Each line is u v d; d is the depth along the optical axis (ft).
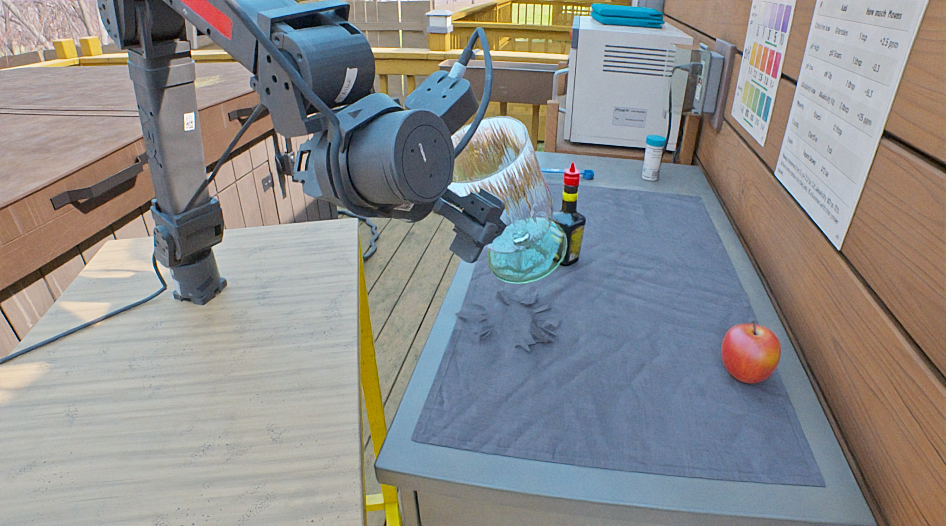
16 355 1.703
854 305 1.605
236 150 5.398
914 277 1.308
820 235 1.912
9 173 3.172
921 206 1.304
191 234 1.872
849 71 1.723
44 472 1.299
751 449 1.512
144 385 1.633
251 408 1.578
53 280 3.304
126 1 1.301
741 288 2.326
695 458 1.493
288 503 1.285
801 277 2.037
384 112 1.086
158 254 1.939
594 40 3.871
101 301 2.051
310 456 1.428
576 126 4.238
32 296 3.150
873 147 1.551
